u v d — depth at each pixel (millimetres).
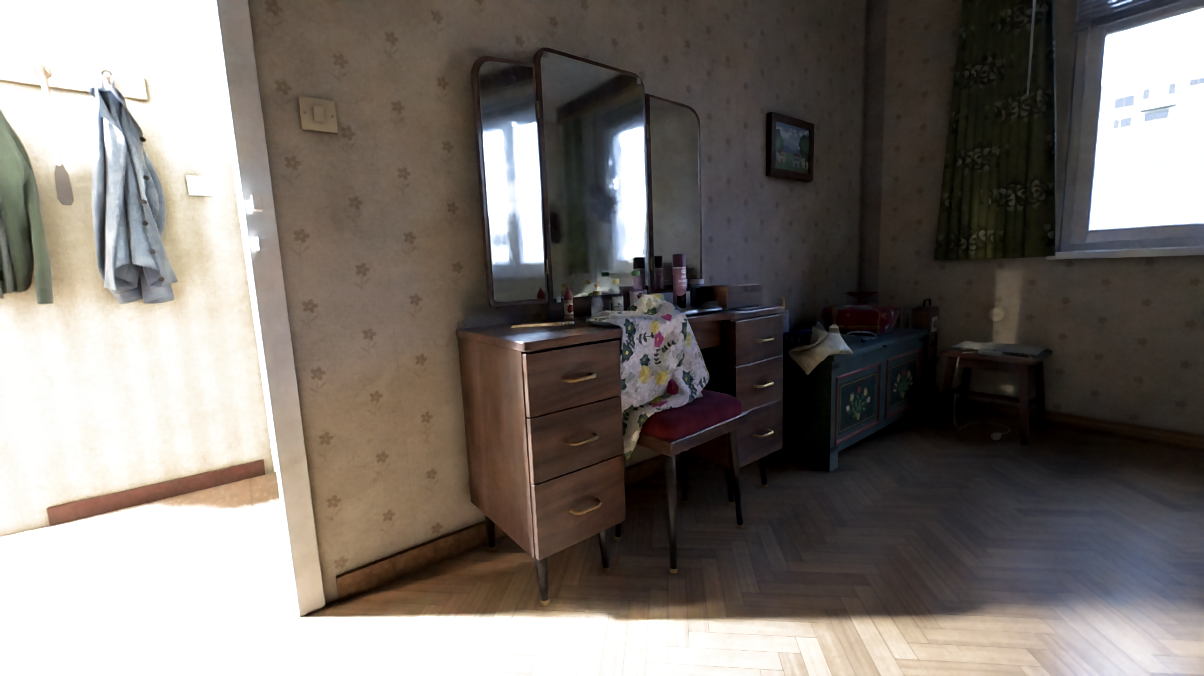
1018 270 2482
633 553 1489
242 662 1121
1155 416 2163
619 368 1312
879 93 2901
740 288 1743
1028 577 1305
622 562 1445
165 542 1663
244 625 1243
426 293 1414
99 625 1264
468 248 1482
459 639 1165
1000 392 2598
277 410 1198
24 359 1750
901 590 1274
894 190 2895
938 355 2810
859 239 3077
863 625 1158
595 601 1280
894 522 1604
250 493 2025
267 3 1134
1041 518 1592
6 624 1282
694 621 1193
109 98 1741
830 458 1996
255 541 1646
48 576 1491
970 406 2701
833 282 2911
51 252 1770
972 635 1114
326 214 1241
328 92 1223
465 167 1457
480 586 1361
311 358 1245
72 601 1366
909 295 2895
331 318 1267
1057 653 1054
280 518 1799
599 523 1310
